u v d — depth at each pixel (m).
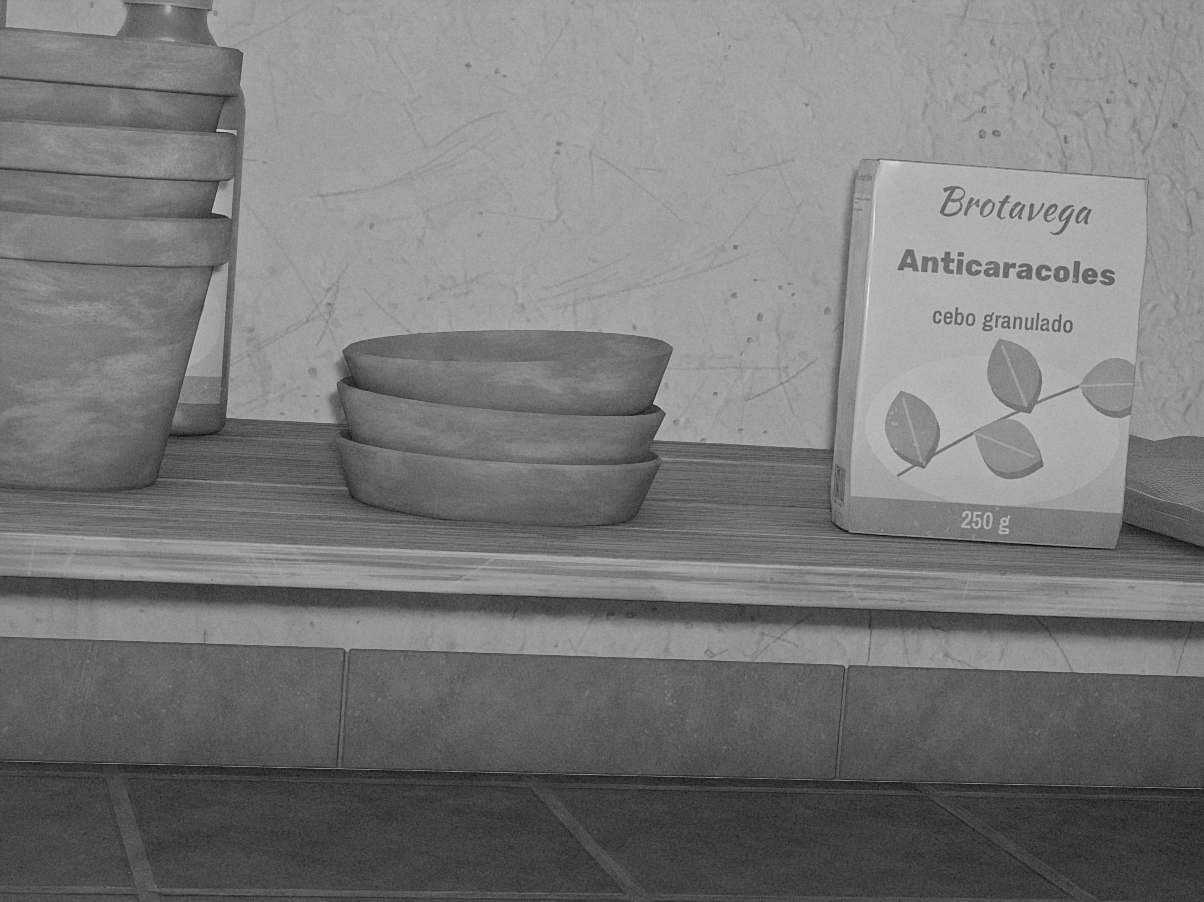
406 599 1.651
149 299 1.239
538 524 1.251
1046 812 1.682
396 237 1.625
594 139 1.644
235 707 1.632
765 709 1.706
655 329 1.666
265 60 1.596
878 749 1.726
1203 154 1.732
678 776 1.702
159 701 1.621
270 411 1.620
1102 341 1.308
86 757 1.616
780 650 1.707
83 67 1.201
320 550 1.143
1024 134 1.704
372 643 1.649
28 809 1.503
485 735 1.668
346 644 1.646
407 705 1.655
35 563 1.118
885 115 1.683
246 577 1.138
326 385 1.625
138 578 1.128
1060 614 1.221
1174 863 1.579
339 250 1.618
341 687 1.645
